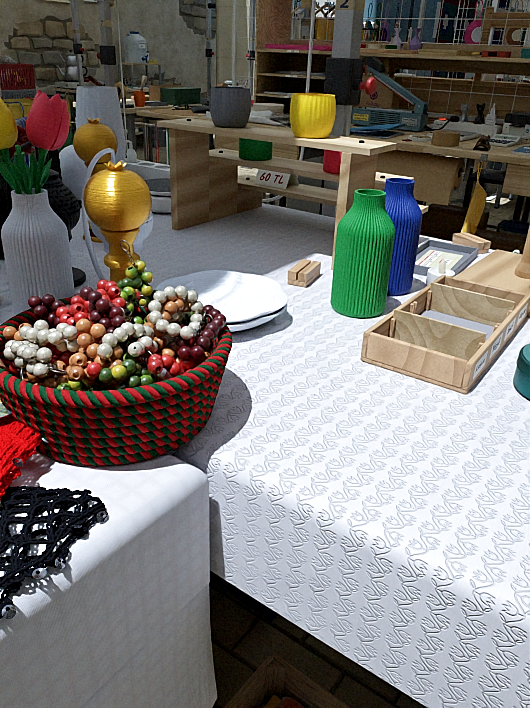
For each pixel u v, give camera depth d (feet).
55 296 2.200
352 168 2.734
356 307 2.401
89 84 19.999
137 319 1.771
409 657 1.396
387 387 1.934
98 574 1.302
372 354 2.055
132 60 21.678
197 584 1.673
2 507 1.321
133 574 1.409
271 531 1.535
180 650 1.710
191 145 3.377
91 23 20.841
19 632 1.157
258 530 1.565
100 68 21.631
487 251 3.298
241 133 2.999
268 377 1.963
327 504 1.429
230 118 3.077
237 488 1.557
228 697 3.522
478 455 1.620
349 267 2.345
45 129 2.039
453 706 1.366
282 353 2.123
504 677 1.249
